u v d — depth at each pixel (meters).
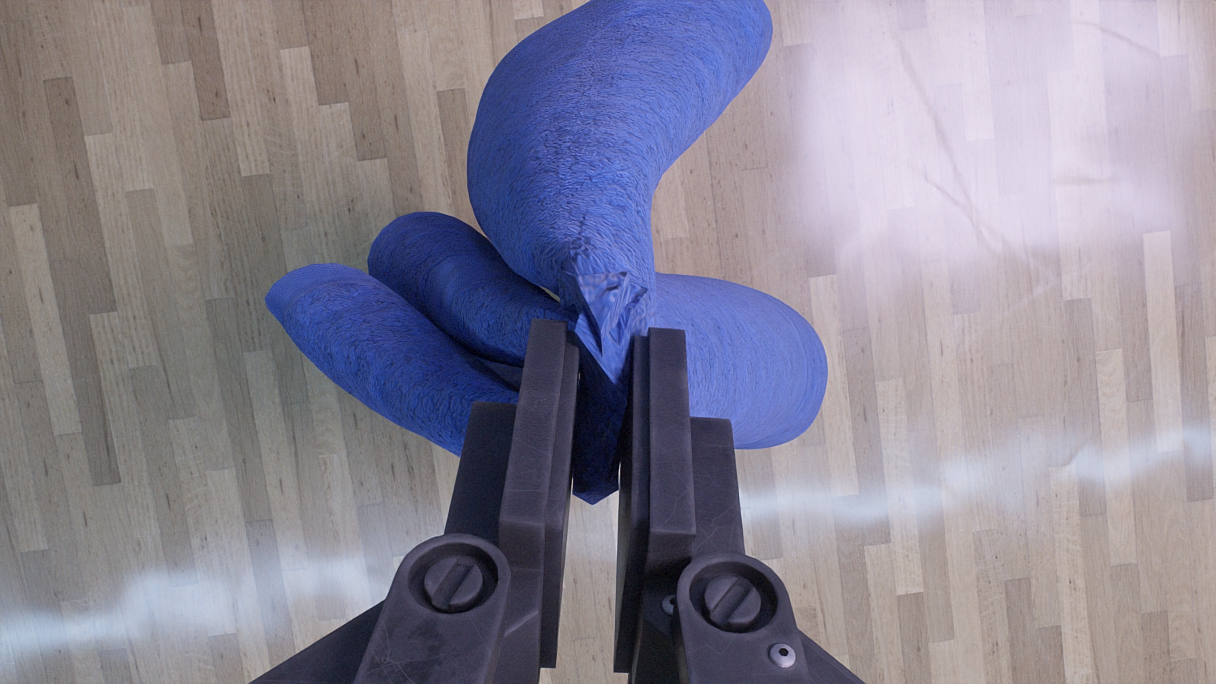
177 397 0.541
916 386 0.553
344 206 0.532
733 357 0.237
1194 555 0.570
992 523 0.564
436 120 0.528
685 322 0.195
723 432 0.129
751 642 0.096
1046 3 0.531
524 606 0.104
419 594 0.100
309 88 0.524
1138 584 0.571
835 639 0.569
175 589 0.554
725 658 0.094
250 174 0.528
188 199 0.529
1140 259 0.549
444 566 0.102
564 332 0.131
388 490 0.551
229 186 0.529
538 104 0.225
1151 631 0.575
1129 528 0.567
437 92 0.526
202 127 0.525
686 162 0.535
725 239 0.540
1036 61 0.534
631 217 0.160
